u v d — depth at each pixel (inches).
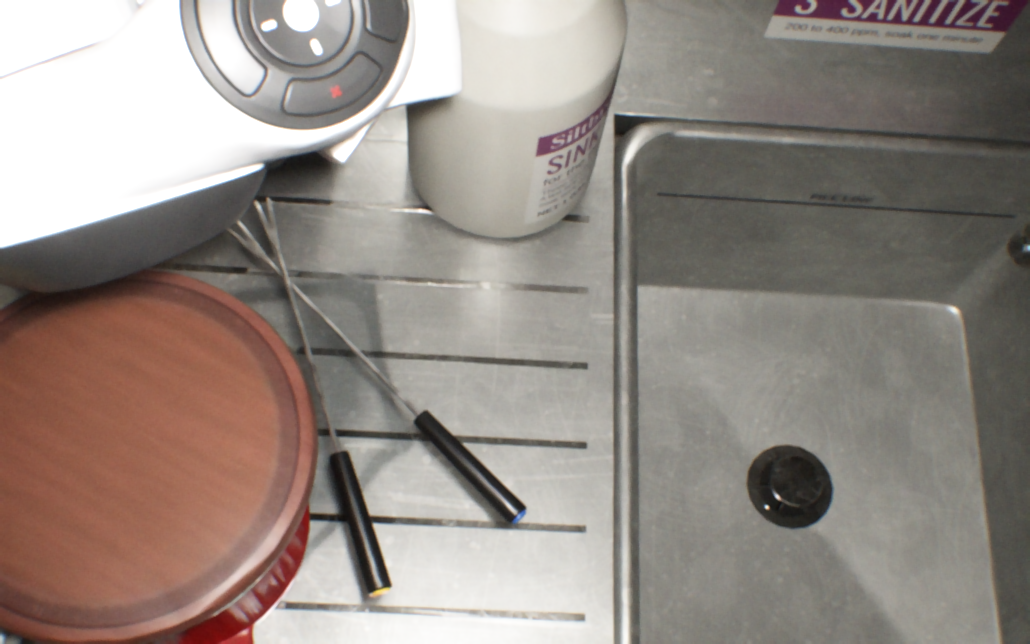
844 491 48.18
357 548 25.92
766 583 46.52
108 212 14.97
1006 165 41.07
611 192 38.97
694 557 46.68
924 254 47.57
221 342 27.31
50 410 26.40
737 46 41.02
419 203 38.26
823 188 42.90
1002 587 46.67
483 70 30.24
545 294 37.41
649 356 49.72
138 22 13.82
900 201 43.62
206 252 37.03
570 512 34.85
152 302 27.54
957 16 39.15
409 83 20.17
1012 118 41.32
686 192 43.44
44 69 14.23
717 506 47.53
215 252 37.06
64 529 25.45
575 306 37.34
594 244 38.20
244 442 26.47
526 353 36.61
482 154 33.12
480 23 29.51
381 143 38.97
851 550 47.29
